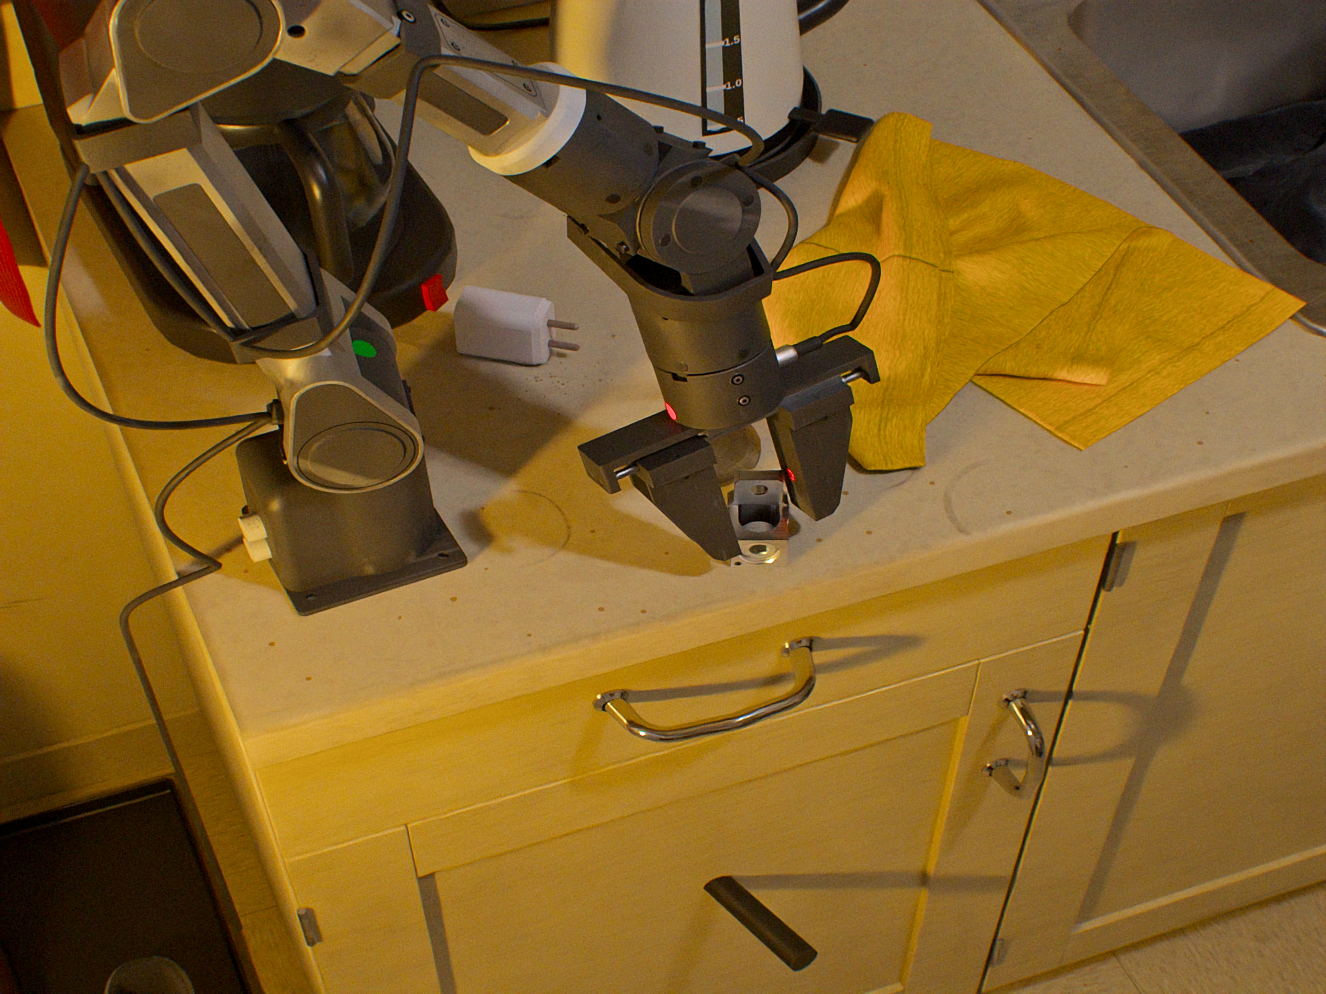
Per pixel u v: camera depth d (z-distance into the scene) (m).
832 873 1.524
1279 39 1.585
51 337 0.880
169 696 2.019
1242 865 1.803
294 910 1.330
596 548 1.132
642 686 1.208
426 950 1.381
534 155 0.902
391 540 1.095
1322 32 1.595
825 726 1.324
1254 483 1.193
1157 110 1.597
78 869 2.009
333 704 1.061
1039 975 1.931
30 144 1.372
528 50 1.440
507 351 1.216
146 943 1.954
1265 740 1.604
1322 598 1.441
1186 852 1.733
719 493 1.070
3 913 1.976
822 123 1.320
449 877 1.328
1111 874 1.715
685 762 1.298
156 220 0.890
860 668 1.279
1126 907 1.787
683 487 1.058
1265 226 1.307
